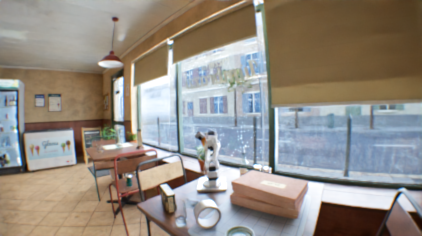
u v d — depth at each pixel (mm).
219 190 823
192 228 524
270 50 1181
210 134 810
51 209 1408
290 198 530
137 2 1537
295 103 1079
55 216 1306
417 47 555
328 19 891
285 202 543
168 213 620
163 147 2350
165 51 2075
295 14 1034
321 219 918
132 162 1337
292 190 585
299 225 489
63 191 1903
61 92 3333
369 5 707
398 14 600
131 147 1949
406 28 582
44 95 2996
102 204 1760
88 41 2236
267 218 560
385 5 642
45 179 2172
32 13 1188
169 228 522
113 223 1426
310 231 450
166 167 1205
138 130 1919
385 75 699
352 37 807
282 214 557
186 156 1984
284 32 1100
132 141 2475
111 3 1462
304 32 1006
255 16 1238
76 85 3631
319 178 1049
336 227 846
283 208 545
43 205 1437
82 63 3206
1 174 1846
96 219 1436
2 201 1205
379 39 700
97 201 1813
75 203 1663
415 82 584
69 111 3497
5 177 1846
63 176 2442
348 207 698
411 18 551
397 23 614
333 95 913
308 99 1020
